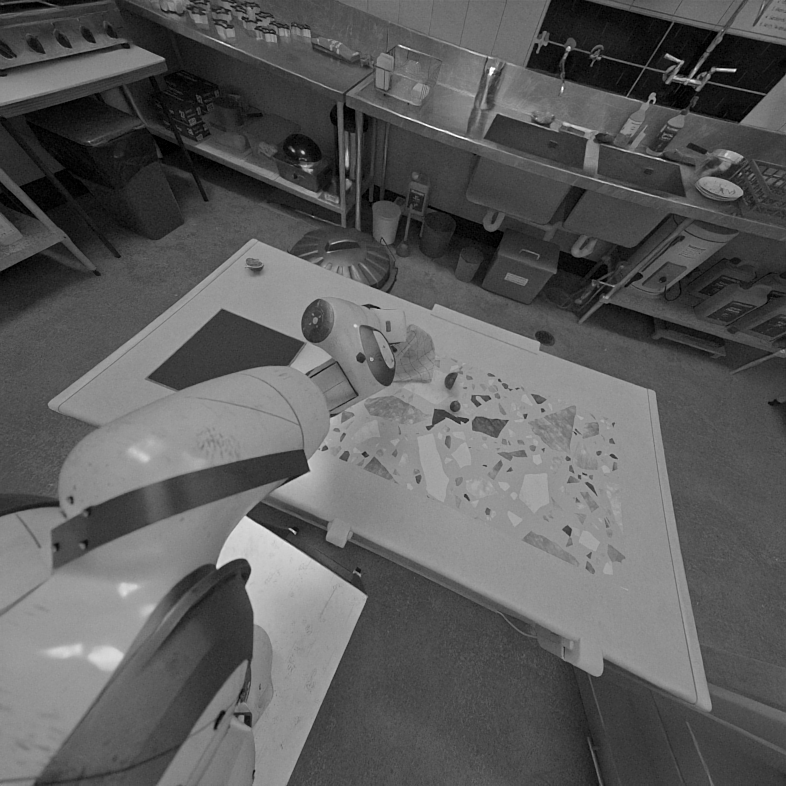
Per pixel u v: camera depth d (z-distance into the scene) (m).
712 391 2.220
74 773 0.124
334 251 1.307
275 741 0.588
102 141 1.710
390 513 0.672
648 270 2.112
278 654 0.642
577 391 0.930
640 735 1.036
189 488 0.164
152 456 0.161
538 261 2.195
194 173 2.337
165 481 0.160
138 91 2.423
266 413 0.217
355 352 0.443
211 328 0.852
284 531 1.124
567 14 1.733
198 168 2.713
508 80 1.948
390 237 2.545
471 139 1.706
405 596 1.329
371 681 1.188
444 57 1.973
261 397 0.223
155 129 2.425
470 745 1.150
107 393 0.724
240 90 2.434
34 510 0.196
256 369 0.261
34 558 0.166
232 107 2.297
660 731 0.970
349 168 2.422
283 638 0.654
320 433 0.273
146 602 0.157
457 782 1.106
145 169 1.965
